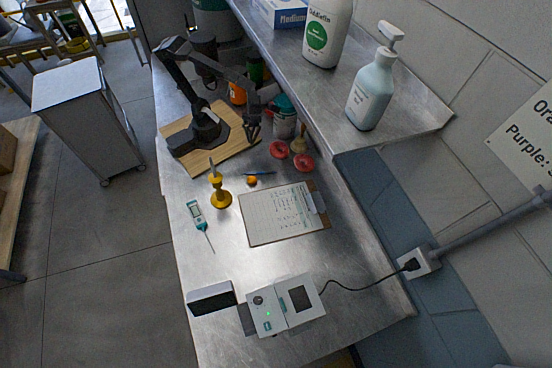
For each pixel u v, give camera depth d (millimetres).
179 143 1028
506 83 349
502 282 436
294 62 578
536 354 393
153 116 2463
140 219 1860
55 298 1508
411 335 782
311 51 554
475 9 356
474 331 524
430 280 641
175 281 1631
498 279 444
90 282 1584
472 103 413
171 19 1457
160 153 1080
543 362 382
